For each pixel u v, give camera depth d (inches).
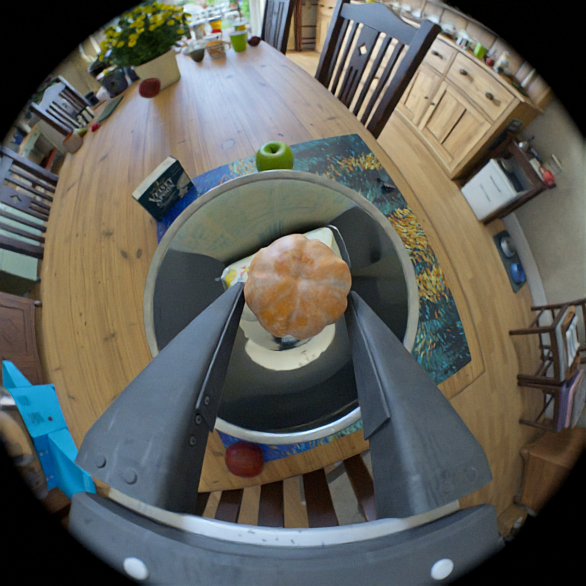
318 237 10.81
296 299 4.21
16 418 8.01
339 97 21.65
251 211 12.94
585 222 18.05
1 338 21.49
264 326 4.69
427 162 52.50
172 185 14.01
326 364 12.92
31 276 38.74
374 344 3.65
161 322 10.46
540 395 39.05
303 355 13.68
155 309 10.23
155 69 15.81
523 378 38.09
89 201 16.30
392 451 2.13
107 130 18.84
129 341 13.87
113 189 16.43
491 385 40.96
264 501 12.39
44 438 11.29
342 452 12.70
